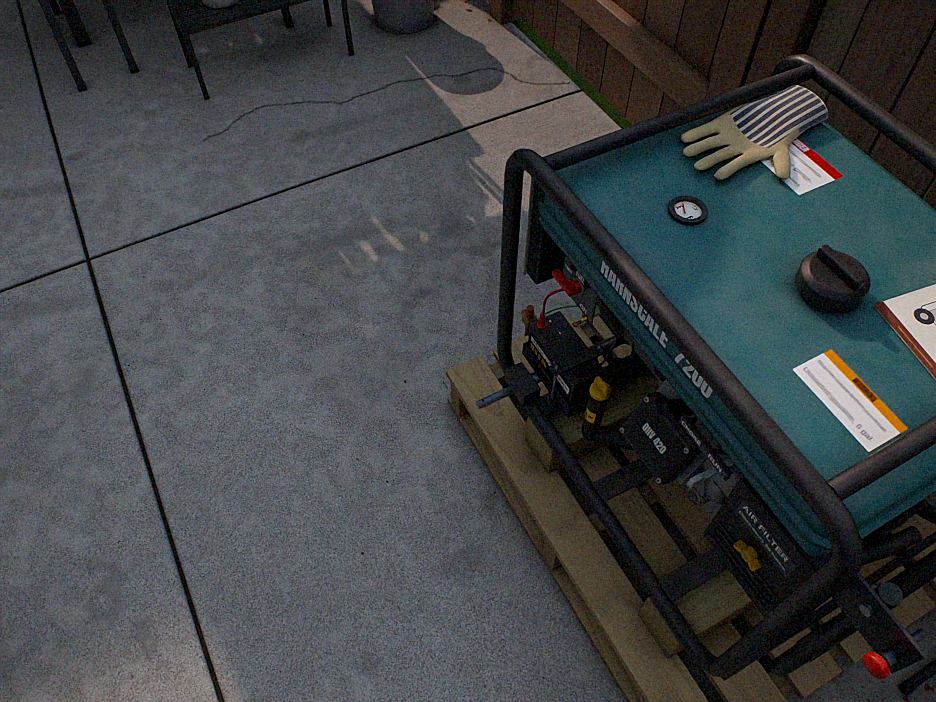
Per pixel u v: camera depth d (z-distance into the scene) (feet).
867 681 4.317
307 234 6.481
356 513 4.970
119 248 6.422
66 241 6.459
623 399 4.659
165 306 6.019
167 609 4.595
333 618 4.565
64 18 8.614
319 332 5.855
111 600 4.626
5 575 4.716
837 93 3.548
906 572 3.577
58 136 7.314
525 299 6.040
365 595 4.648
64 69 7.995
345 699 4.291
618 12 6.463
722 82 5.580
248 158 7.078
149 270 6.250
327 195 6.767
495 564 4.762
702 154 3.424
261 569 4.746
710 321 2.853
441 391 5.530
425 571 4.737
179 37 7.669
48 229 6.549
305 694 4.306
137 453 5.237
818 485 2.303
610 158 3.408
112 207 6.704
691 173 3.347
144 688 4.321
